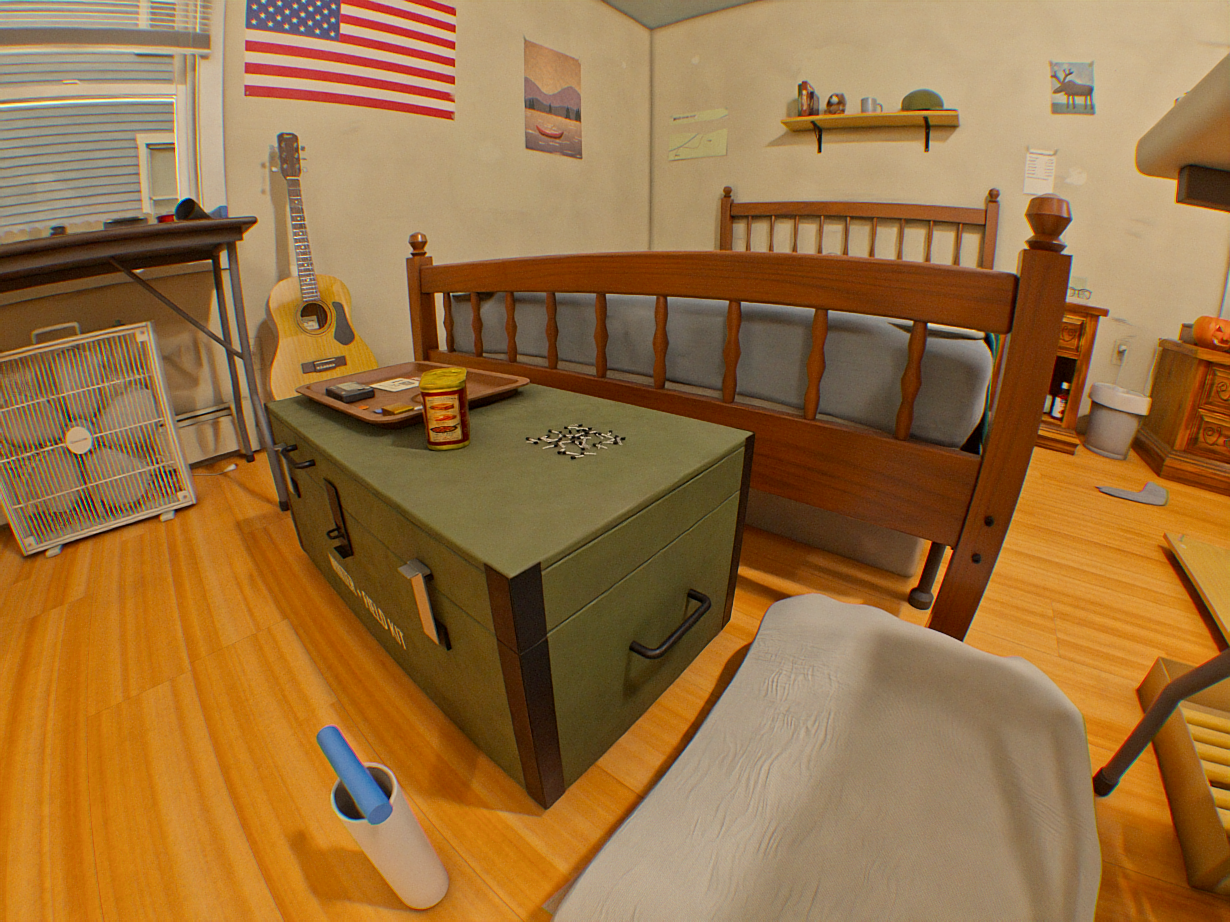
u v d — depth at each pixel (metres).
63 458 0.806
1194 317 1.292
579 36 2.157
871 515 0.676
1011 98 1.540
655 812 0.346
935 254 2.024
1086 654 0.594
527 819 0.450
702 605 0.555
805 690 0.450
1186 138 0.186
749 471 0.648
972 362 0.575
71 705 0.455
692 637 0.637
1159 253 1.331
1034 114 1.501
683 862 0.296
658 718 0.591
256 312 1.428
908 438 0.666
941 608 0.617
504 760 0.473
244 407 1.422
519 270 1.016
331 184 1.505
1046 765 0.318
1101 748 0.431
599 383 0.962
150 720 0.478
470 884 0.374
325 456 0.577
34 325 0.864
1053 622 0.682
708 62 2.411
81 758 0.387
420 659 0.547
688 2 2.173
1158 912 0.225
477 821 0.443
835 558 0.940
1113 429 1.420
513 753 0.446
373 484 0.472
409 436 0.614
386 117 1.577
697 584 0.601
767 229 2.555
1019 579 0.816
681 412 0.854
